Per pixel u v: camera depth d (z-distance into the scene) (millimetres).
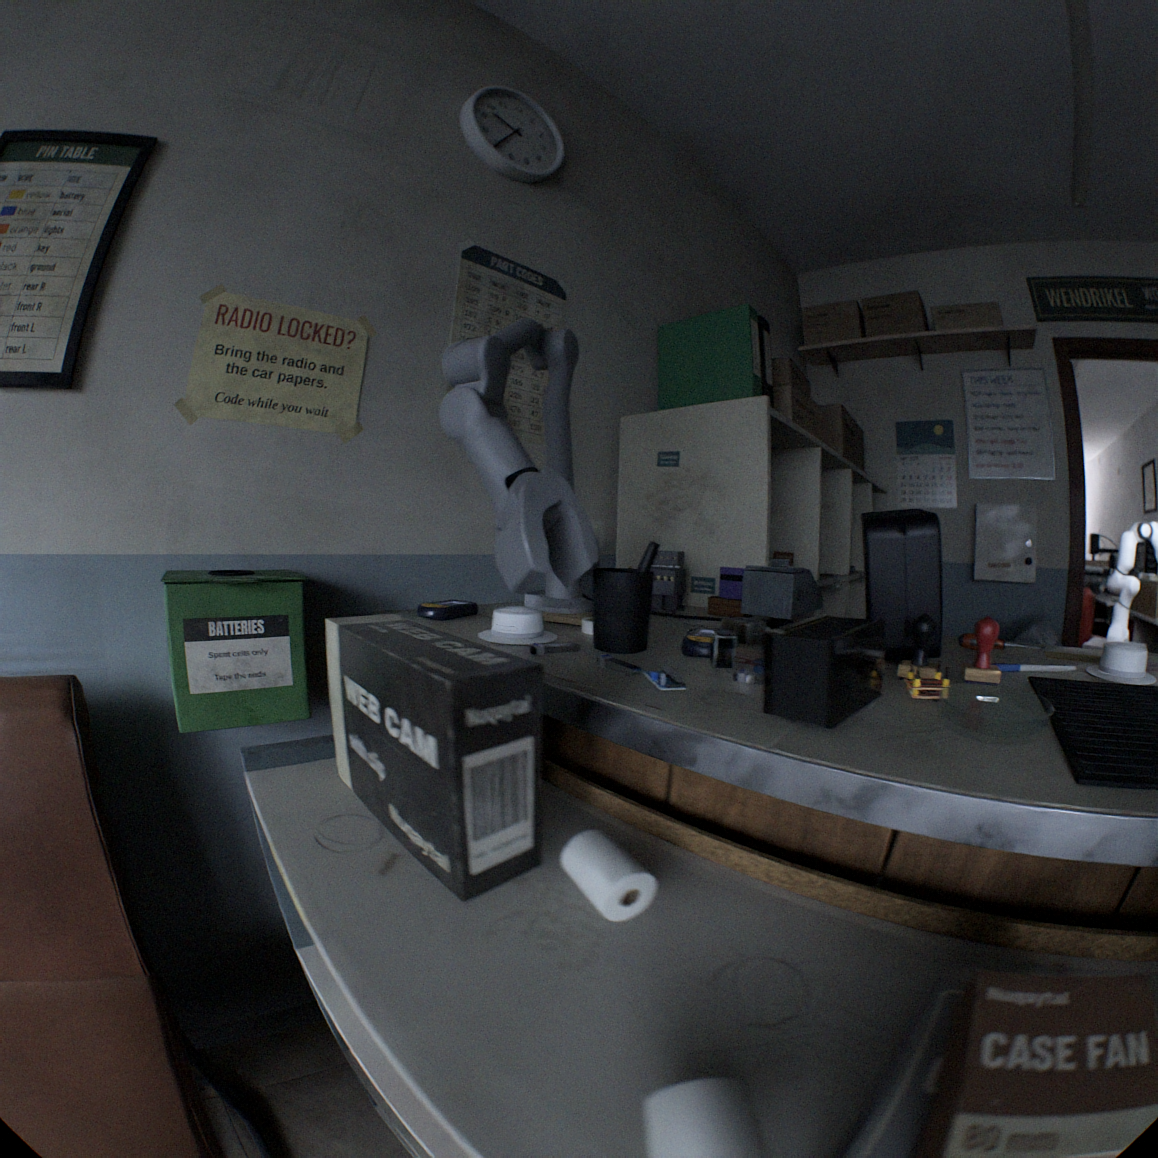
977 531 1653
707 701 408
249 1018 520
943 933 181
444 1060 132
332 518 740
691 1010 170
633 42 917
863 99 953
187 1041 289
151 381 501
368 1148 331
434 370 856
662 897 271
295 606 586
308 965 362
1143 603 1803
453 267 858
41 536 392
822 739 309
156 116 366
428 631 381
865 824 270
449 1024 156
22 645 364
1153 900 92
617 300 1211
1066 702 287
